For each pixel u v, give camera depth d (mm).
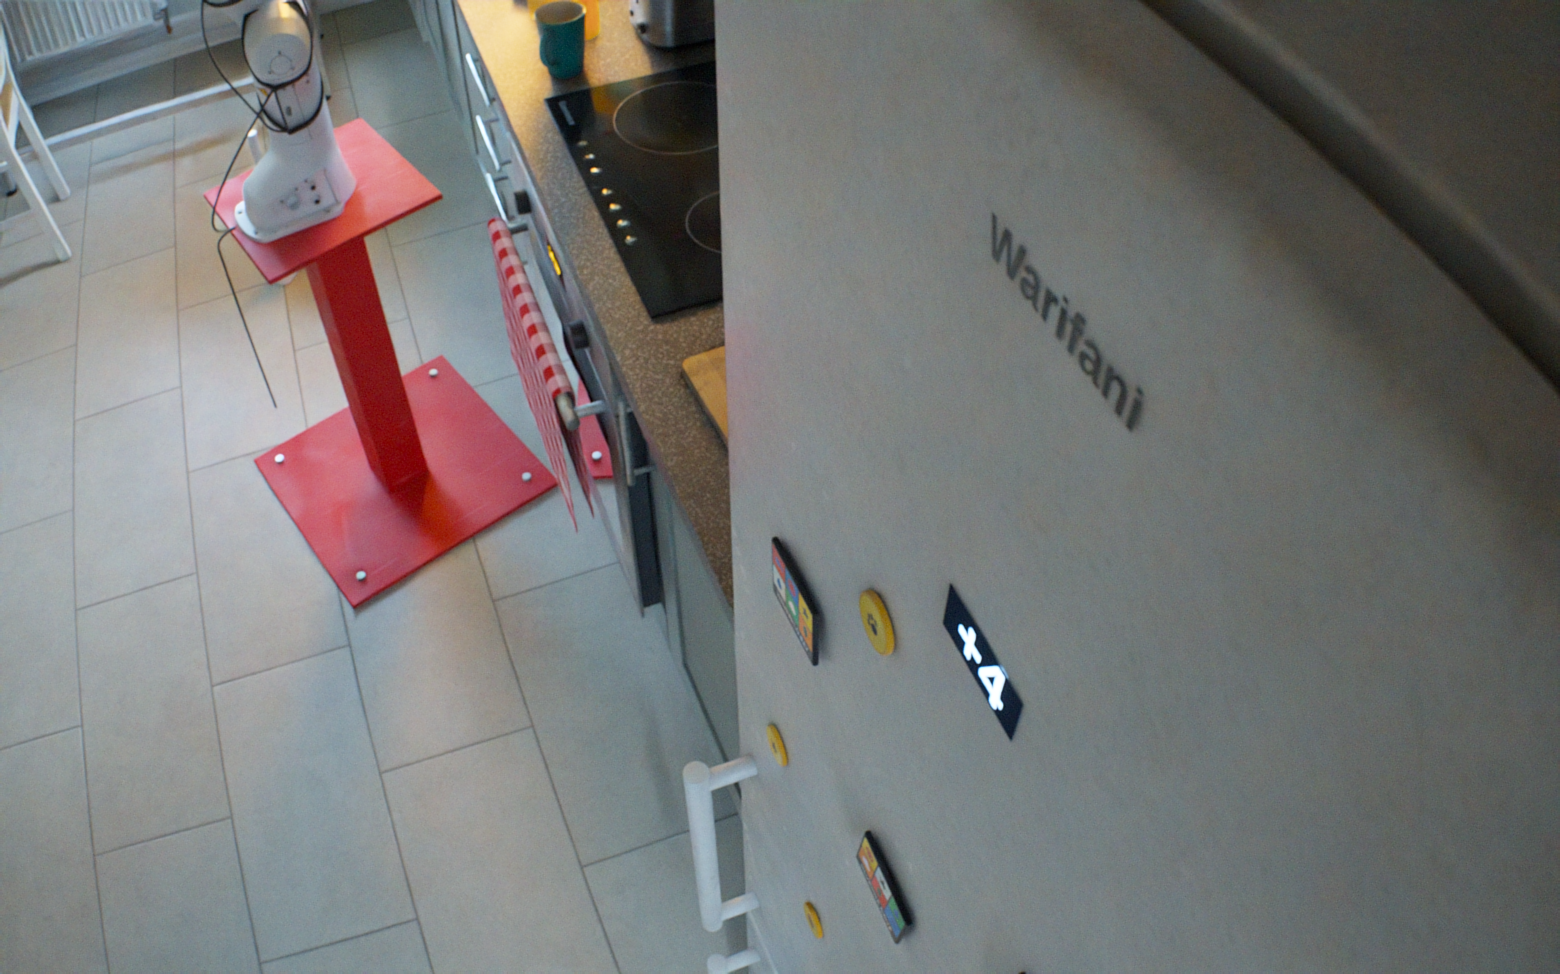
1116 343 324
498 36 2140
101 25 3665
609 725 2265
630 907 2030
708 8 2041
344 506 2587
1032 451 390
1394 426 232
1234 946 342
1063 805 441
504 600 2447
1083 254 327
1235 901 336
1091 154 308
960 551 471
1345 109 297
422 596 2451
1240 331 271
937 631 519
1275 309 258
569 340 1956
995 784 502
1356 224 267
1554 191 275
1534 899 213
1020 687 451
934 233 412
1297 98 312
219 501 2609
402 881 2048
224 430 2751
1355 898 277
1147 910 394
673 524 1818
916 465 489
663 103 1968
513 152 1999
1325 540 261
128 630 2377
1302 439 260
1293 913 307
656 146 1886
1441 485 222
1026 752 462
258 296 3062
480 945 1976
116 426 2761
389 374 2410
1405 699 245
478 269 3115
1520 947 219
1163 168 285
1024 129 336
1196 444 301
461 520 2564
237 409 2795
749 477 756
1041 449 384
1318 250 260
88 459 2691
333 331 2287
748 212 604
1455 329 244
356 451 2690
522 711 2281
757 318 642
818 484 623
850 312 510
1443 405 229
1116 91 302
